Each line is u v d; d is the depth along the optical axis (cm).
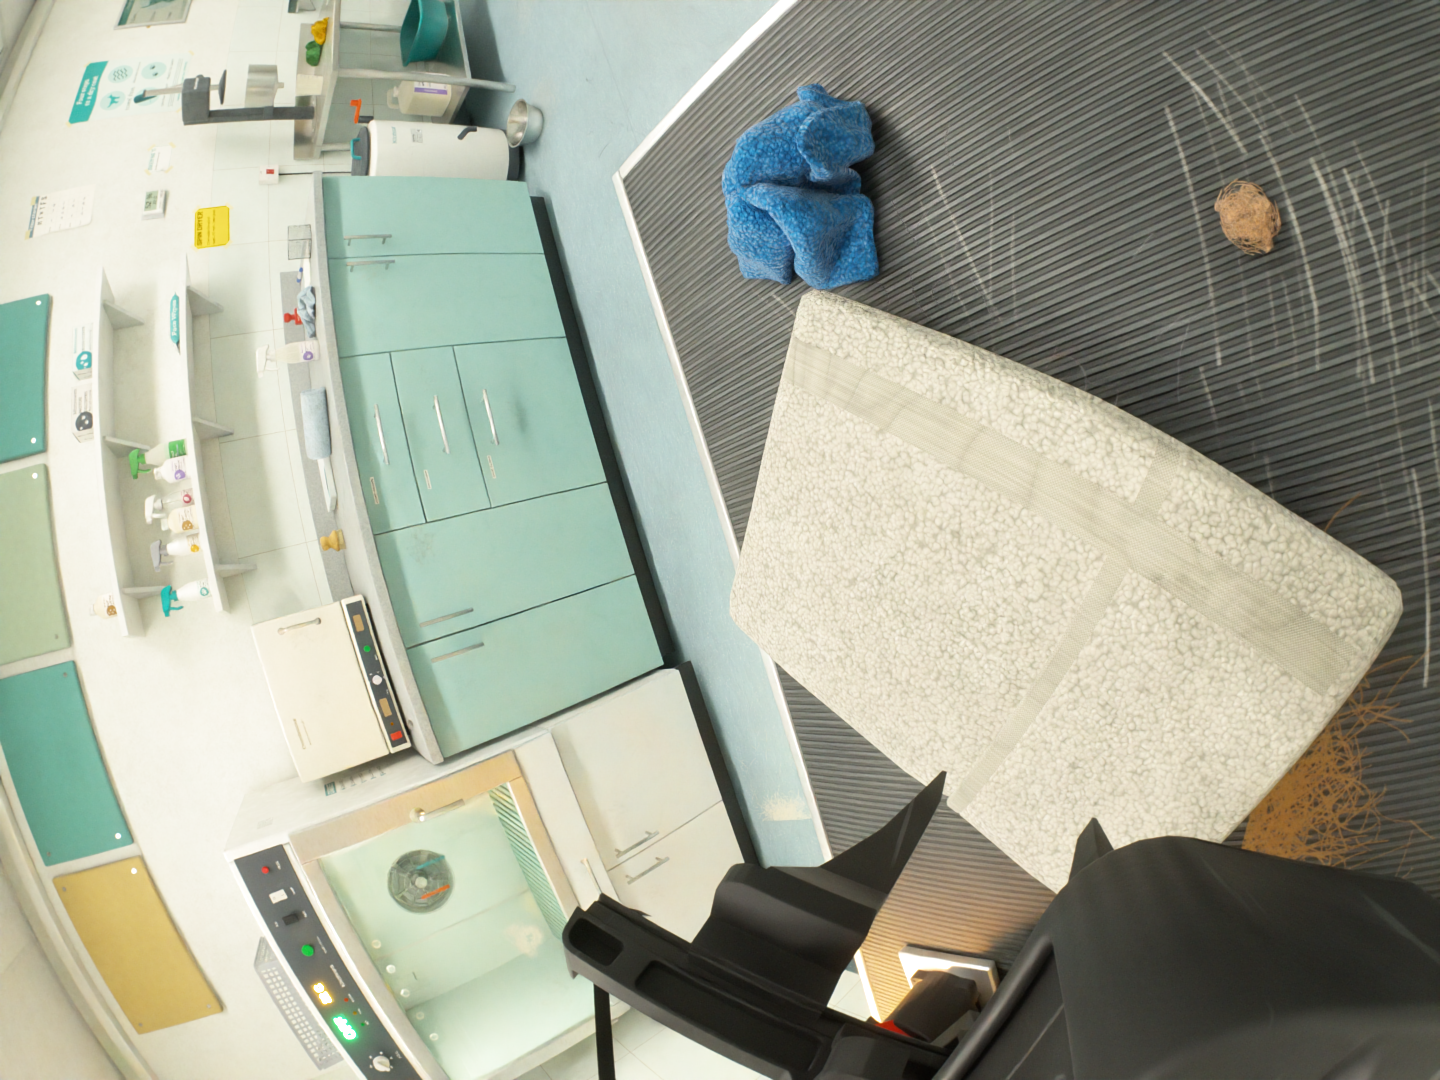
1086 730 20.4
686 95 37.0
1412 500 12.2
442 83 187.4
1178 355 19.6
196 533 138.1
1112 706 19.4
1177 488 16.7
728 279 38.2
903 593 26.2
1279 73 12.3
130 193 139.5
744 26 120.5
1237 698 15.4
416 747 146.8
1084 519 19.5
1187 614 16.9
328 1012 88.4
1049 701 21.6
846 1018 8.5
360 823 109.3
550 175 197.4
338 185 146.6
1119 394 22.0
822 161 26.0
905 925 36.7
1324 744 15.5
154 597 133.8
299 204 187.4
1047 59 19.9
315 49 177.6
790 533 31.3
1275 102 13.0
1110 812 19.6
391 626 133.0
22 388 107.2
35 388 110.8
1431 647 11.5
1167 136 17.2
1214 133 15.6
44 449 112.7
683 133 38.2
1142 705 18.4
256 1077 98.5
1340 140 11.4
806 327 27.7
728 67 33.8
